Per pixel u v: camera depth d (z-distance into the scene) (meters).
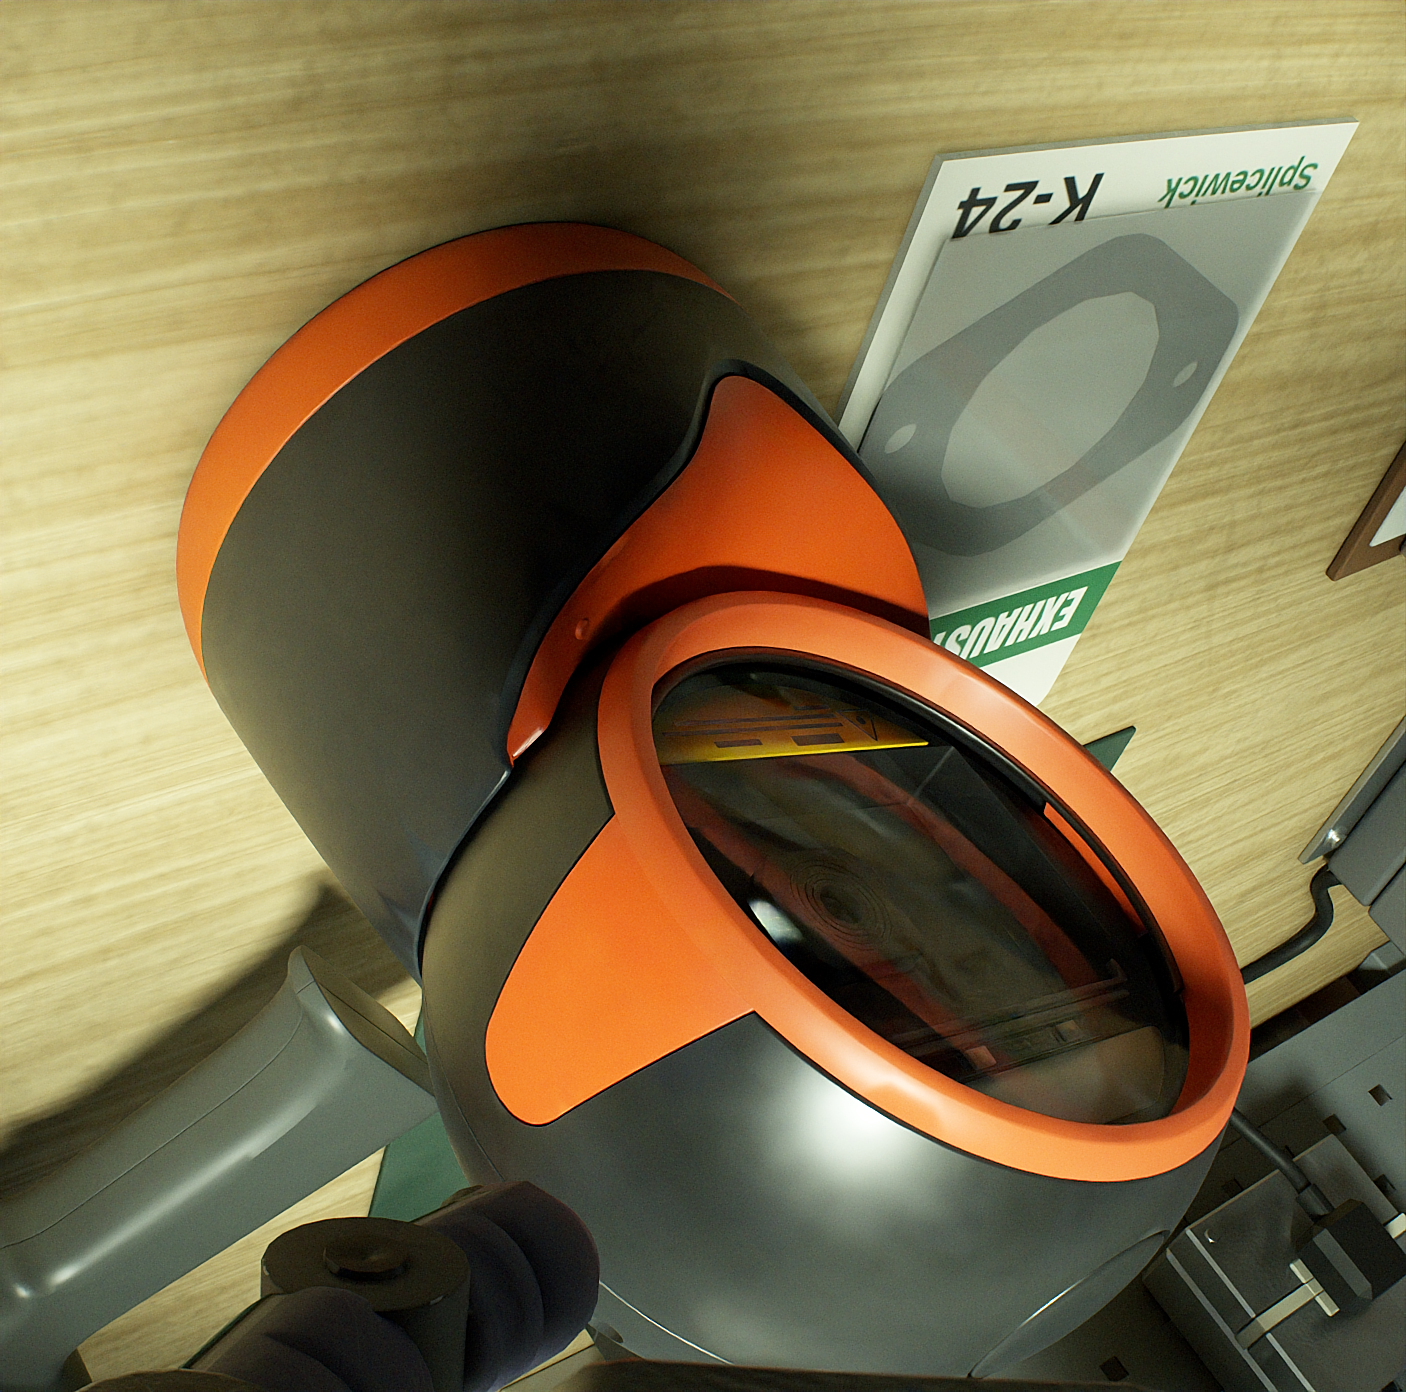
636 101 0.241
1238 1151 0.846
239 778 0.301
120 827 0.292
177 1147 0.305
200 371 0.233
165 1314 0.443
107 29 0.189
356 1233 0.109
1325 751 0.639
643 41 0.233
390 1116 0.320
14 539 0.235
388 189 0.228
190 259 0.219
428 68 0.218
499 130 0.231
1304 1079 0.886
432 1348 0.102
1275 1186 0.774
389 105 0.219
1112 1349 0.758
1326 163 0.345
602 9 0.226
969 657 0.415
